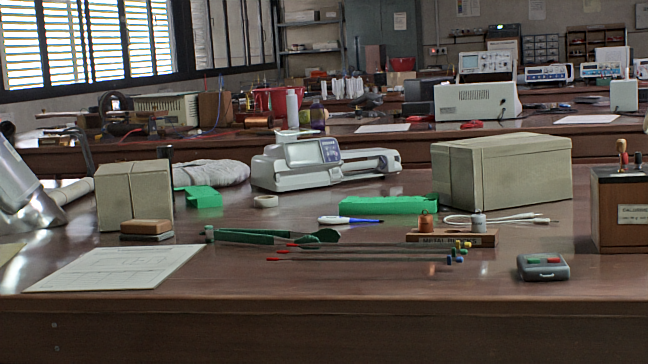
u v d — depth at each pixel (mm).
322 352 1305
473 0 11545
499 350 1244
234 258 1540
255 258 1530
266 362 1329
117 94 4311
